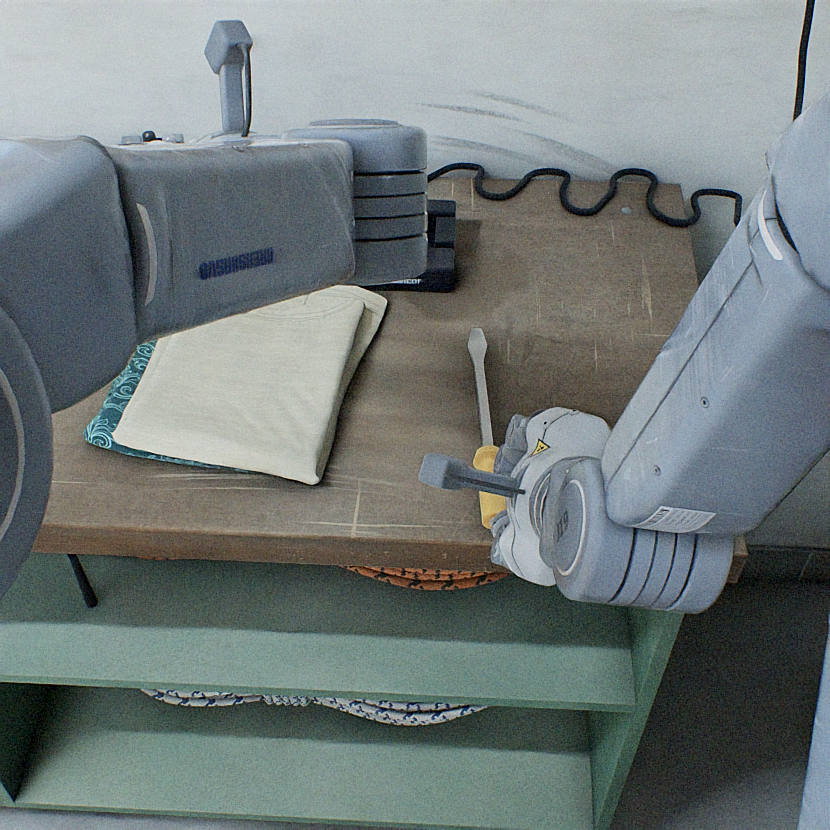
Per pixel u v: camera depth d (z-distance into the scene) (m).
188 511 0.852
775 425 0.399
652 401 0.449
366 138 0.480
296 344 0.941
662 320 0.994
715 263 0.405
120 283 0.318
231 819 1.441
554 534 0.535
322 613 1.144
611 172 1.151
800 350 0.365
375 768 1.376
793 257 0.348
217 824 1.437
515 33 1.040
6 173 0.299
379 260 0.497
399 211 0.495
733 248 0.390
